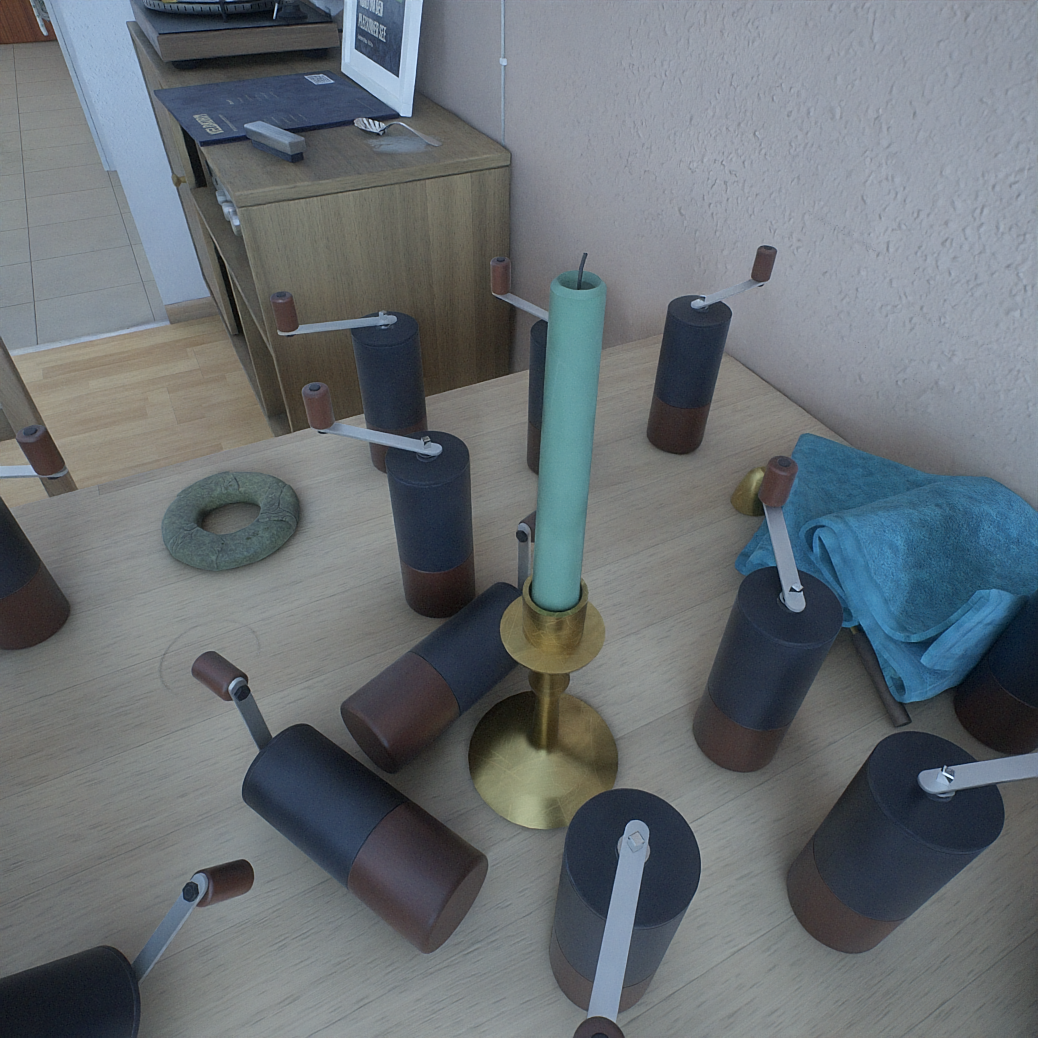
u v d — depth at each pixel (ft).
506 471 2.024
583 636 1.111
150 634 1.598
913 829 0.901
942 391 1.924
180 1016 1.091
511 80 3.390
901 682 1.484
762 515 1.908
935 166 1.757
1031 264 1.633
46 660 1.544
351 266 3.481
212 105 3.870
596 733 1.407
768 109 2.142
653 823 0.901
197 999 1.107
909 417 2.039
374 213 3.373
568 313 0.728
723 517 1.905
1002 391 1.781
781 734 1.308
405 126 3.560
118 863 1.248
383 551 1.793
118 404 6.414
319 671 1.537
